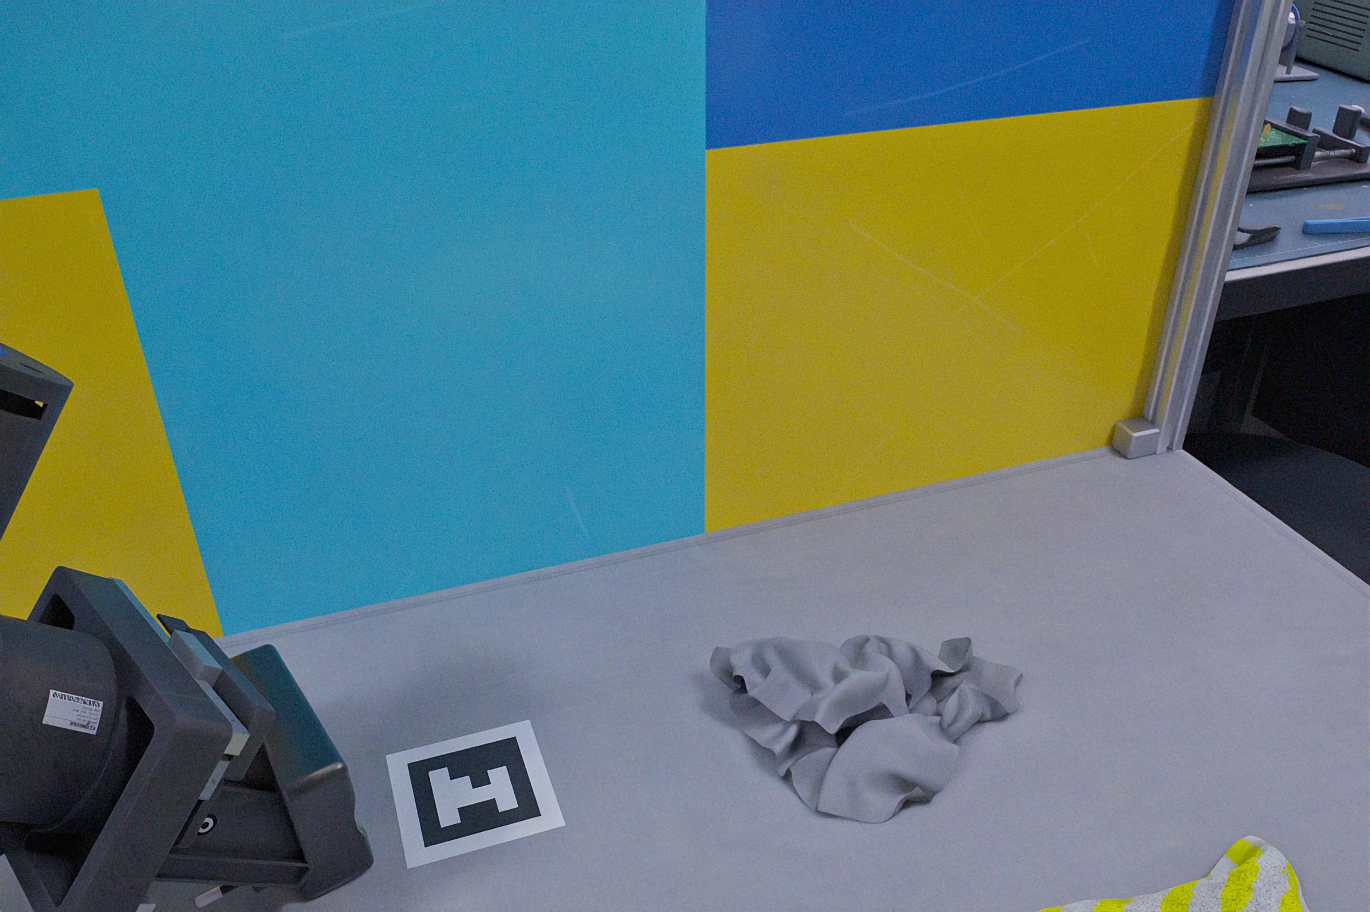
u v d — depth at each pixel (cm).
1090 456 68.9
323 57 43.8
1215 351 167.5
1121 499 65.0
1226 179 60.0
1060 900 42.4
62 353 45.9
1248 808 46.0
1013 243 59.7
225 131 43.9
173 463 49.9
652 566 59.8
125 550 51.2
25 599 50.7
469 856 44.2
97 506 49.7
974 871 43.5
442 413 53.3
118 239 44.5
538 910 42.1
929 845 44.6
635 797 46.7
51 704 30.7
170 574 52.5
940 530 62.5
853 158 54.0
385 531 55.4
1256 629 55.3
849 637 55.0
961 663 51.6
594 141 49.2
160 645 34.8
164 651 34.5
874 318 59.1
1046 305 62.6
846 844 44.6
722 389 58.0
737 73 49.9
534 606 57.1
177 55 42.0
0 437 27.3
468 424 54.0
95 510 49.7
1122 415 69.1
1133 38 56.0
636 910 42.1
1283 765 47.9
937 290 59.6
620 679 52.6
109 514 50.1
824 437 61.9
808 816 45.8
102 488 49.4
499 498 56.7
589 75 47.7
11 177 42.1
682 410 57.8
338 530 54.4
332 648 54.4
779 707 48.9
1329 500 104.1
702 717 50.6
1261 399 169.5
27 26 39.9
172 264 45.7
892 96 53.0
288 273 47.5
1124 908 40.3
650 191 51.3
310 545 54.3
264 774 38.2
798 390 59.7
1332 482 106.9
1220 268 63.1
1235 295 78.7
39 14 39.8
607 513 59.4
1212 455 111.2
